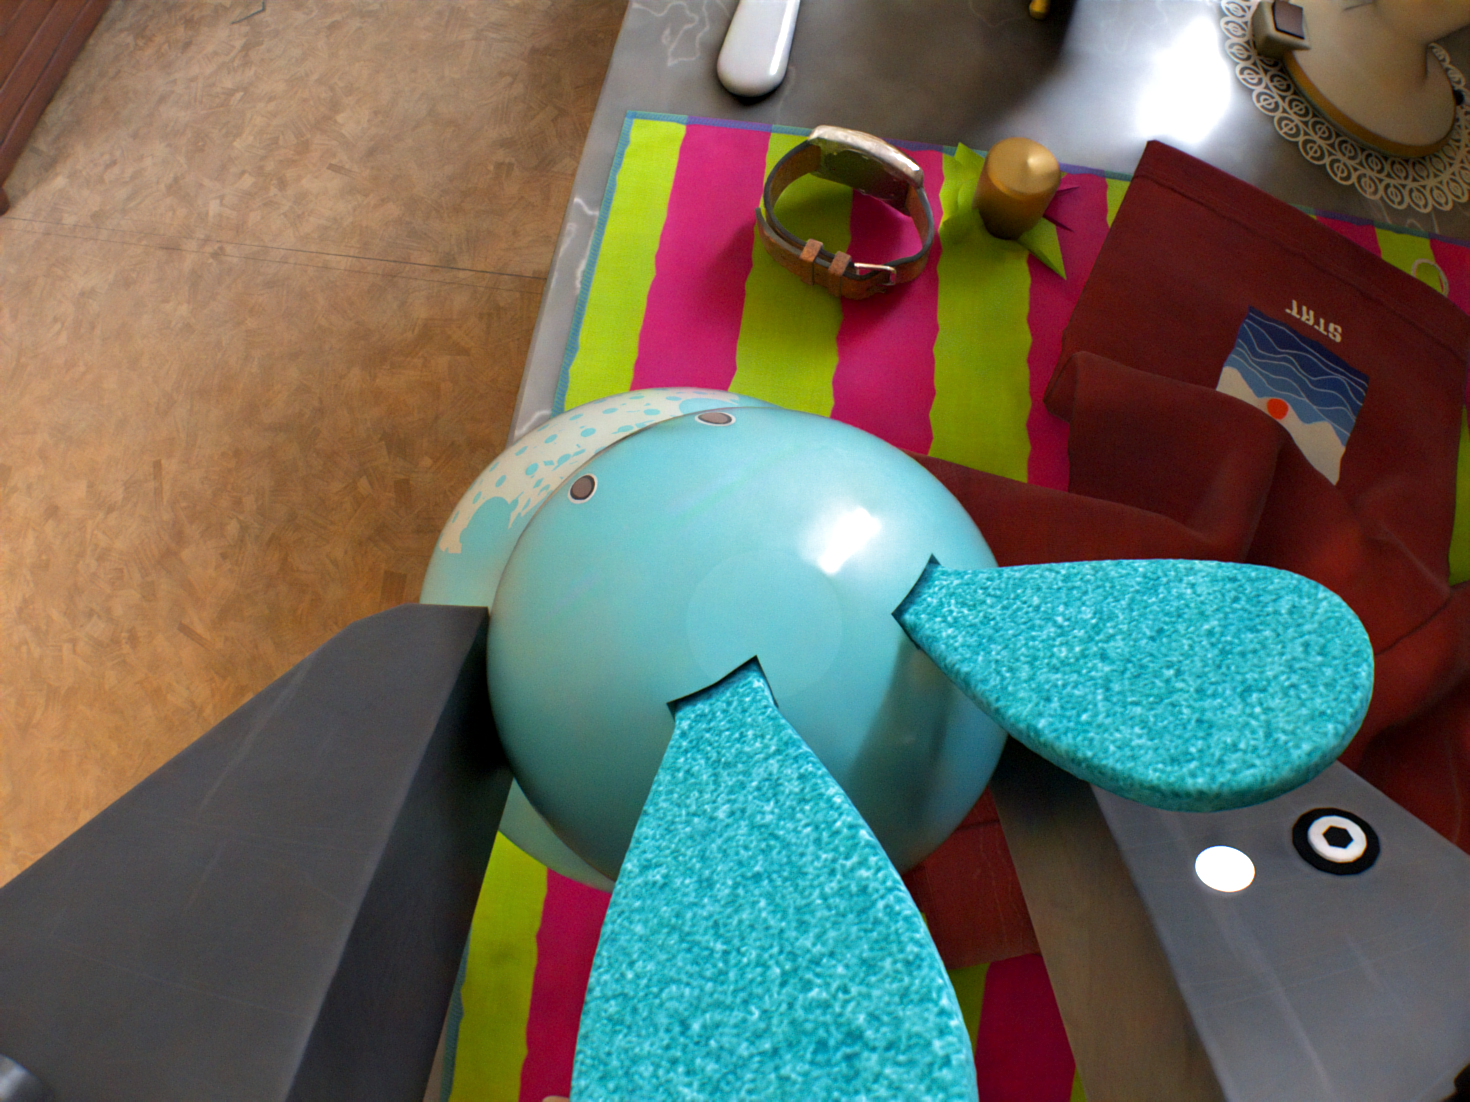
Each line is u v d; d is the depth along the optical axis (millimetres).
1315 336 306
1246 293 316
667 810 57
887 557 75
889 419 297
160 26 1530
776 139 346
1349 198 347
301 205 1337
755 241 325
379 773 68
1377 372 302
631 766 68
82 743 940
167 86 1455
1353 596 240
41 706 954
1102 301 312
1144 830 63
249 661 1022
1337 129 362
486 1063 199
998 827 222
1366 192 349
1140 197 335
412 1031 57
